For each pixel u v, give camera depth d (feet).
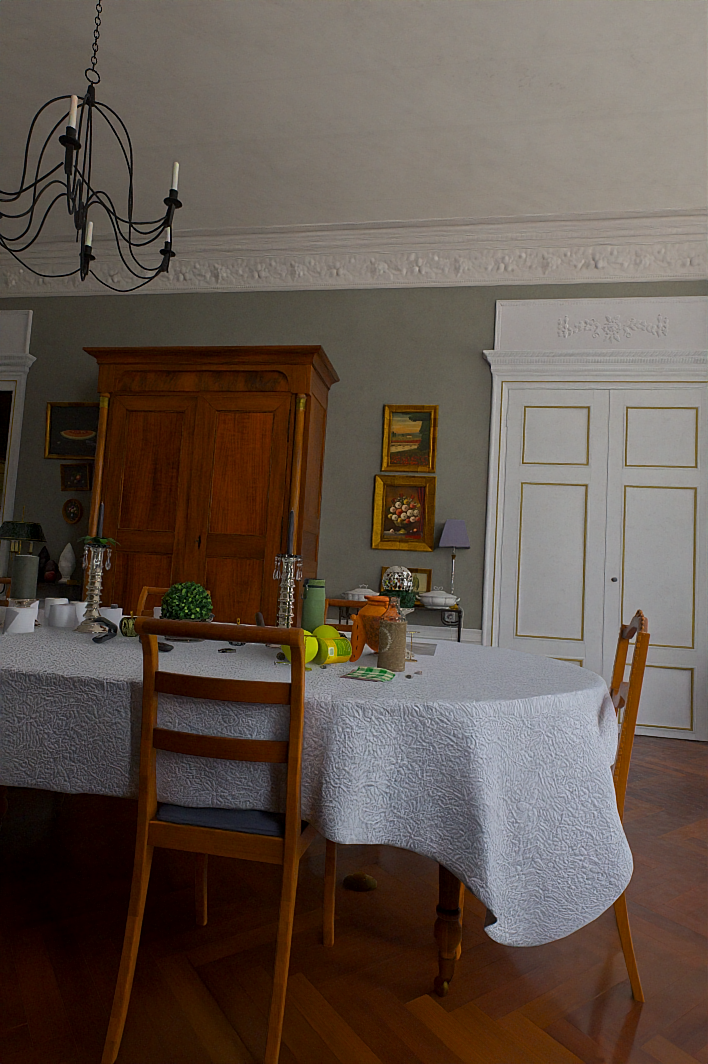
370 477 15.542
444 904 4.742
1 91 11.557
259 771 4.256
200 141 12.594
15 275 17.574
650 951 5.535
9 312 17.650
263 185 13.905
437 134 12.008
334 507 15.637
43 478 17.122
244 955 5.134
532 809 4.591
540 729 4.608
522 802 4.568
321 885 6.371
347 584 15.416
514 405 15.081
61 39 10.327
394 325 15.764
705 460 14.232
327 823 3.980
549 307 15.081
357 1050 4.173
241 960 5.066
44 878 6.187
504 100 11.072
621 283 14.883
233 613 13.760
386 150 12.539
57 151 13.159
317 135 12.227
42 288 17.515
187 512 14.151
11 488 17.134
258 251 16.094
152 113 11.893
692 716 13.826
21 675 4.533
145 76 11.004
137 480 14.478
